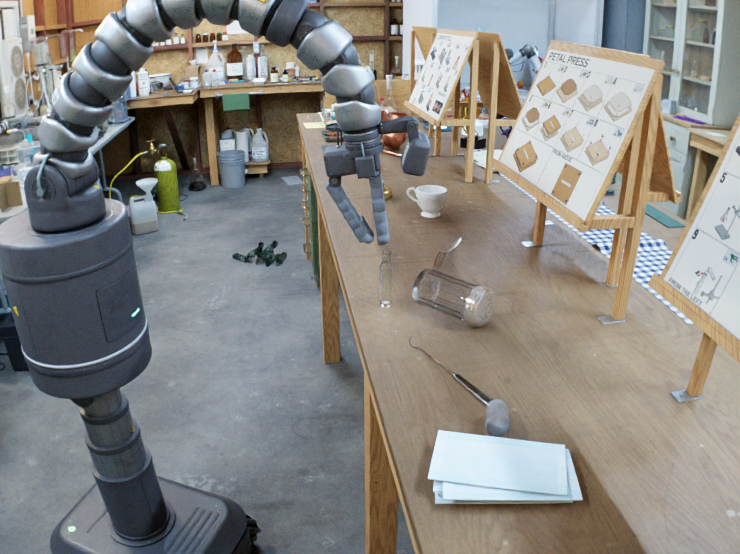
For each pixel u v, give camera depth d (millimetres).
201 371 2473
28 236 994
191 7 872
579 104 1092
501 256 1390
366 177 1003
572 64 1151
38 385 1103
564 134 1119
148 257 3613
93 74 894
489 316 1084
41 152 972
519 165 1264
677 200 1158
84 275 1012
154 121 5261
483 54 1977
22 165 2726
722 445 750
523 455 732
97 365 1084
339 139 2552
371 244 1455
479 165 2190
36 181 958
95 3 4677
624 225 1006
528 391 898
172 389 2345
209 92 4596
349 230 1544
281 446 2049
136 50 900
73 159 987
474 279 1273
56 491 1758
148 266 3485
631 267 1047
